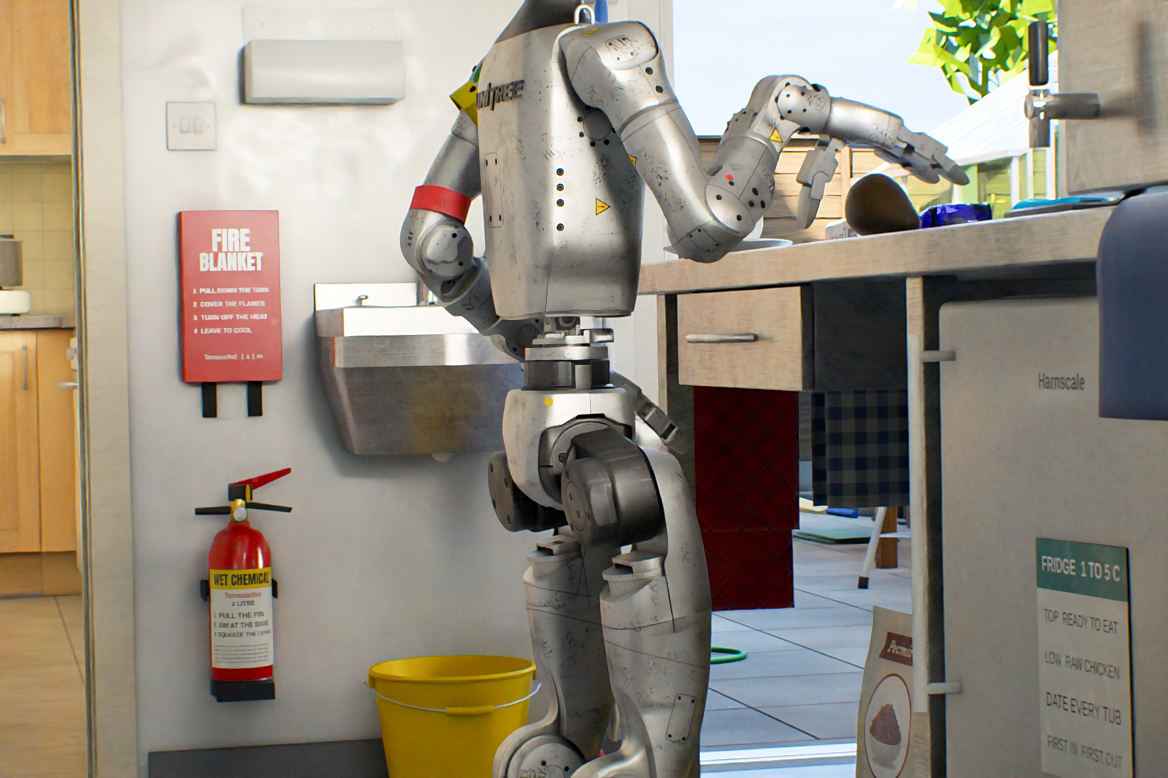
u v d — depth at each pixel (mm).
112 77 4387
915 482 2259
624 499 2426
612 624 2461
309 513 4496
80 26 4373
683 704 2462
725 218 2363
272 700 4486
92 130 4381
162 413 4431
